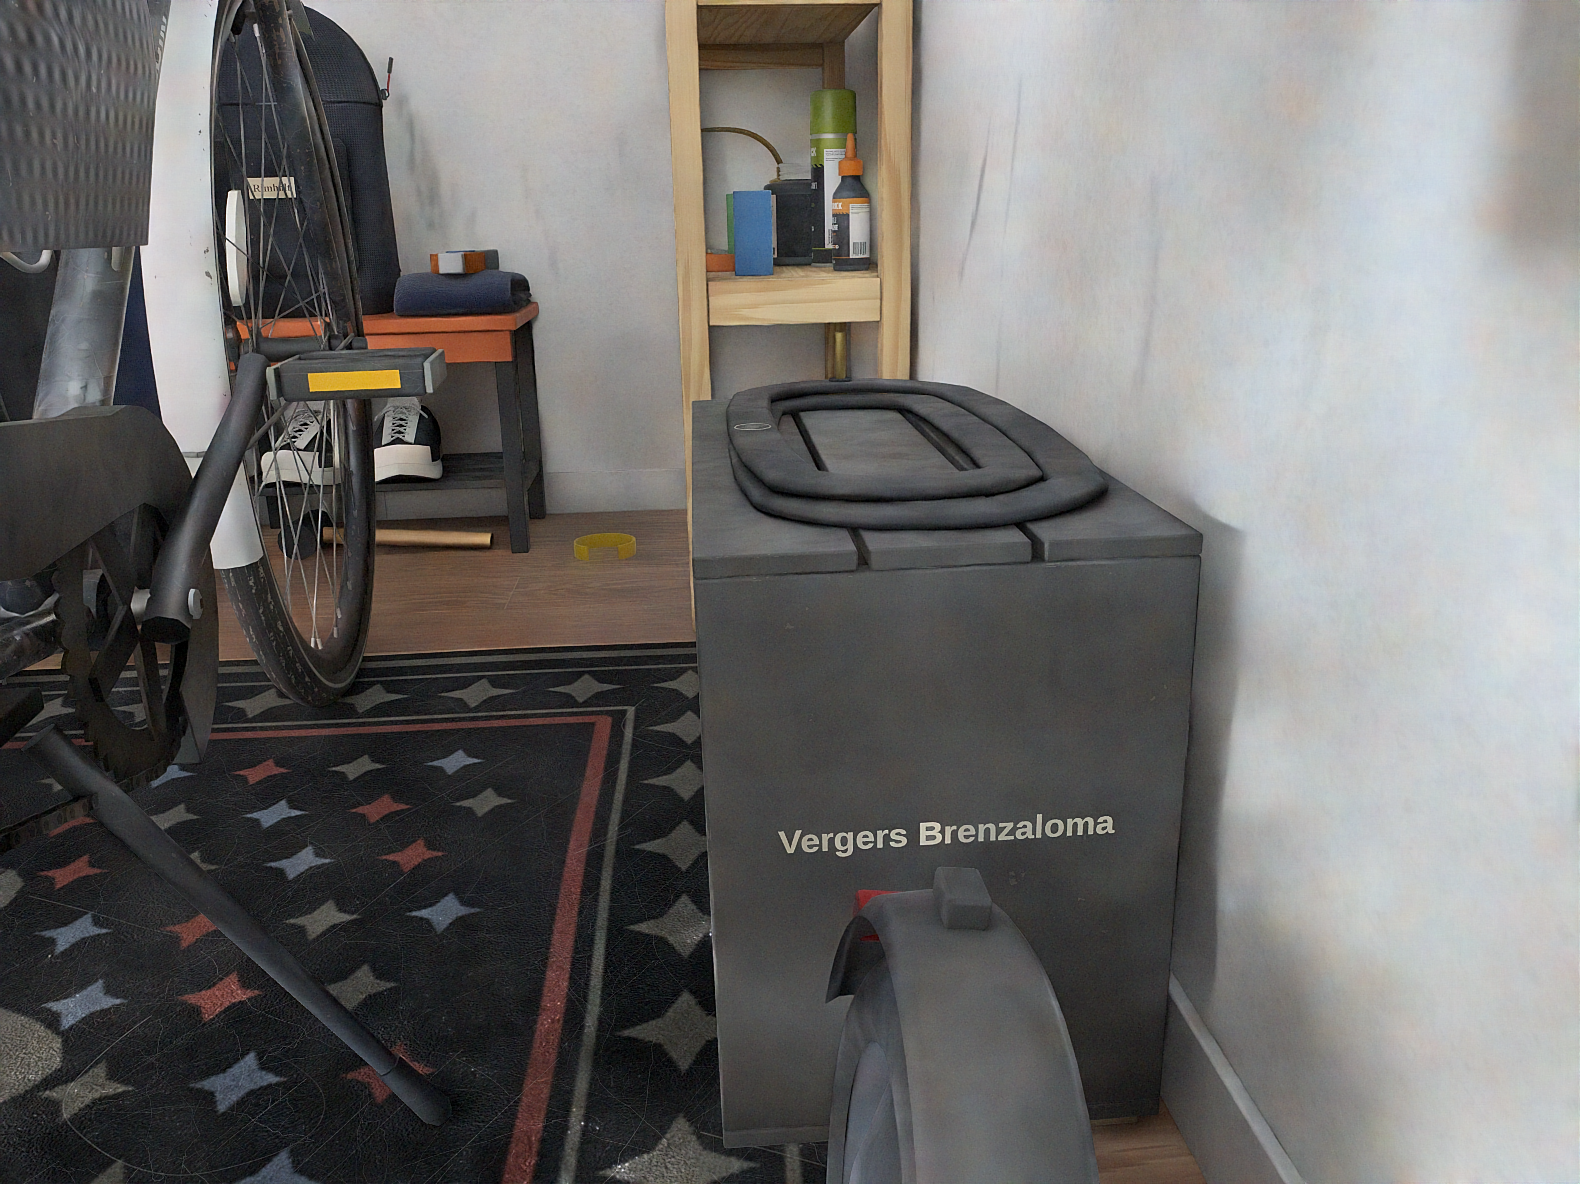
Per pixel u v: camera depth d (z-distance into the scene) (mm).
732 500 633
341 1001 772
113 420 582
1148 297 675
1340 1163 499
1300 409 509
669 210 1916
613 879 909
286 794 1053
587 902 879
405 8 1805
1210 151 586
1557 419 355
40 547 496
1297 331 509
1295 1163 539
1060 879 591
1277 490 533
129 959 820
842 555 536
